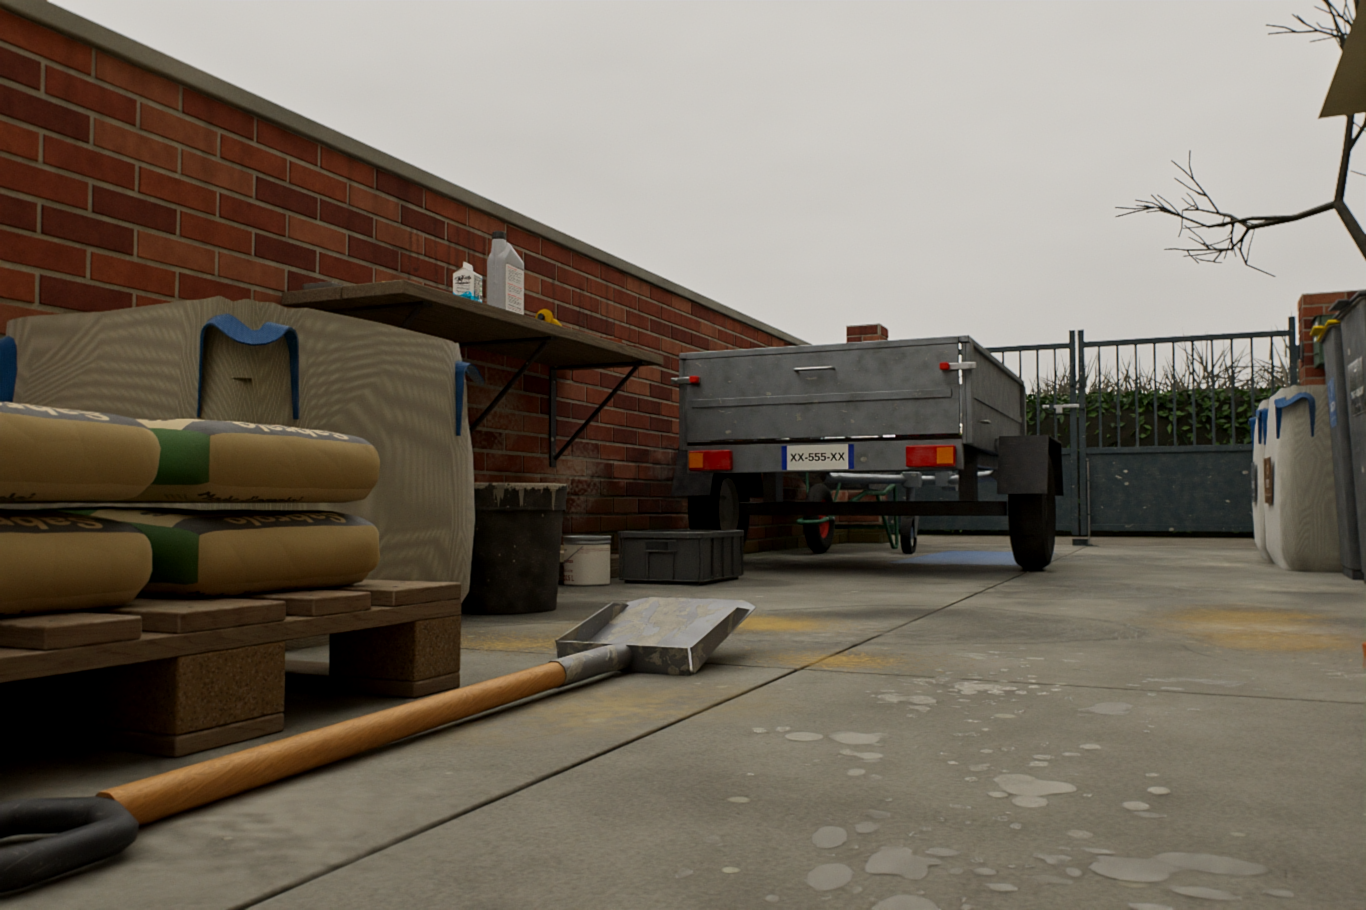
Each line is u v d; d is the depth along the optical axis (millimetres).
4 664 927
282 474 1313
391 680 1442
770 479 4774
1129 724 1252
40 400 1993
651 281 4895
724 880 728
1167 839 817
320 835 829
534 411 4005
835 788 967
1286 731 1212
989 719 1282
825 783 985
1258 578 3840
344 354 2025
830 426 3981
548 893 704
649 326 4908
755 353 4108
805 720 1277
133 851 791
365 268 3182
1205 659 1788
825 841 809
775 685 1530
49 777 1009
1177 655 1837
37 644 964
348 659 1470
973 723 1258
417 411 2201
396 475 2131
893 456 3899
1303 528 4228
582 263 4355
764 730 1215
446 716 1207
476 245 3691
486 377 3737
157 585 1246
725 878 732
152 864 762
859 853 785
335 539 1390
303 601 1265
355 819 872
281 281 2881
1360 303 3306
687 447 4226
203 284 2649
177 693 1087
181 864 762
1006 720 1276
